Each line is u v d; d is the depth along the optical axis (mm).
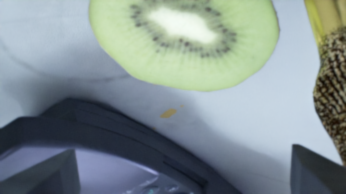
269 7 215
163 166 323
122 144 300
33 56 279
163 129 331
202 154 352
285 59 299
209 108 322
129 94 306
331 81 179
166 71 233
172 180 325
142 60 231
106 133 294
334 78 178
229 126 335
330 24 185
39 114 310
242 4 215
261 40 223
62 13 262
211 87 236
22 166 273
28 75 288
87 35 273
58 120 272
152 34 224
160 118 323
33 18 262
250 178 378
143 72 234
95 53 282
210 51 227
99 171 302
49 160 137
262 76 307
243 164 365
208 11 217
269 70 304
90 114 291
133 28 223
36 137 256
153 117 322
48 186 125
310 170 123
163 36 224
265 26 219
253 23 219
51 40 273
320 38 187
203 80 235
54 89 297
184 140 340
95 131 288
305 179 126
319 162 128
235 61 229
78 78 293
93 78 295
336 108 175
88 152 281
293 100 324
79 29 270
